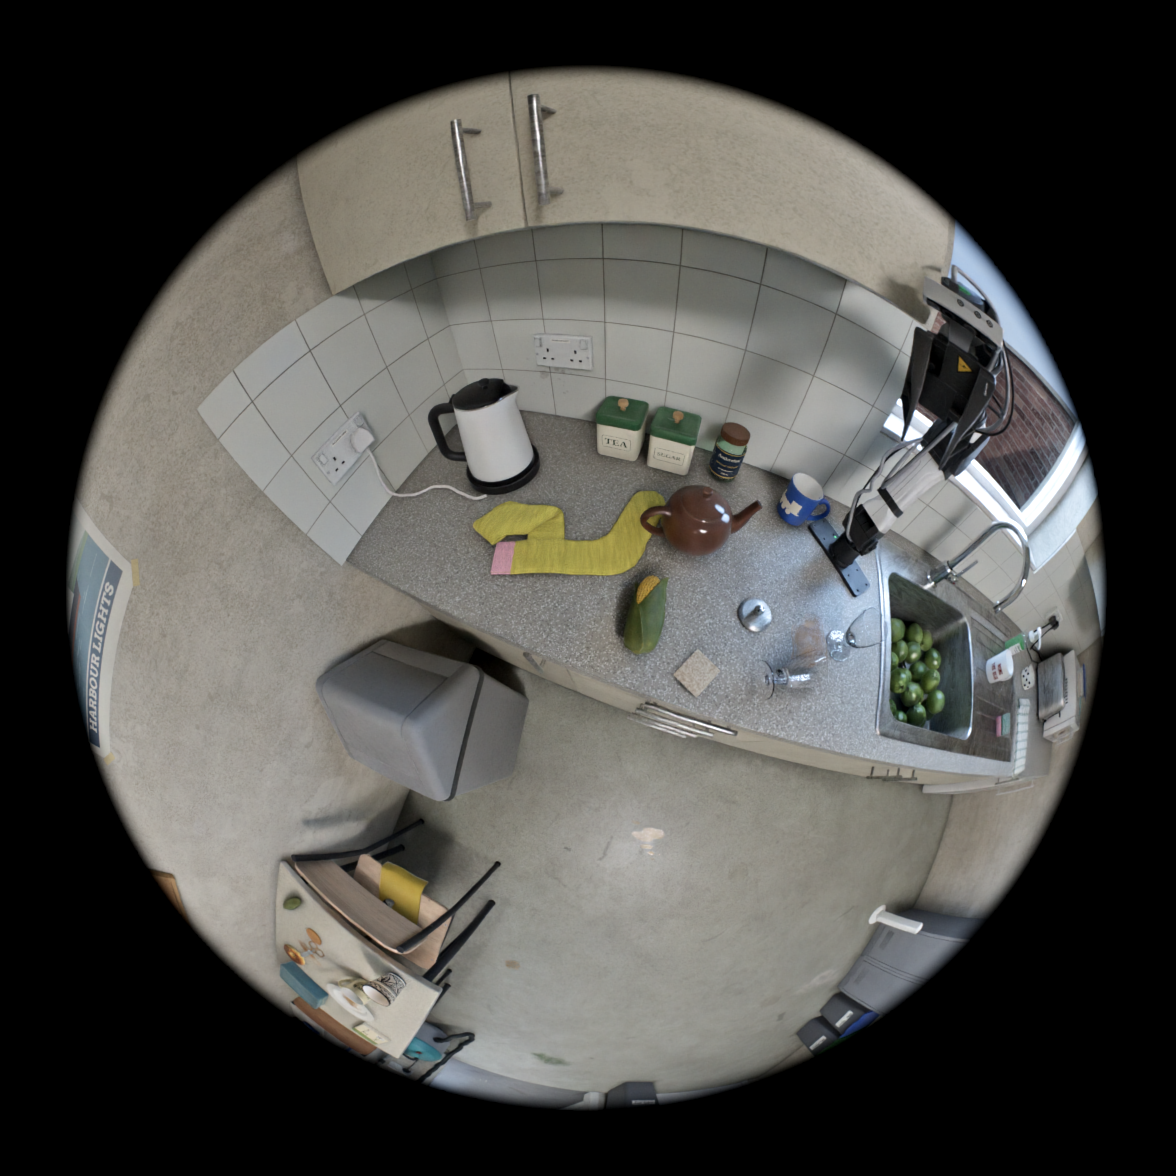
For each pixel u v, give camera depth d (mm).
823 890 782
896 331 248
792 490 562
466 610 566
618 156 98
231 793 312
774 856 942
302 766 572
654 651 517
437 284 503
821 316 326
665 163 96
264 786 427
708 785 1145
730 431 577
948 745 343
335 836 686
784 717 449
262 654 449
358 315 382
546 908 913
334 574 621
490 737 912
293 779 534
